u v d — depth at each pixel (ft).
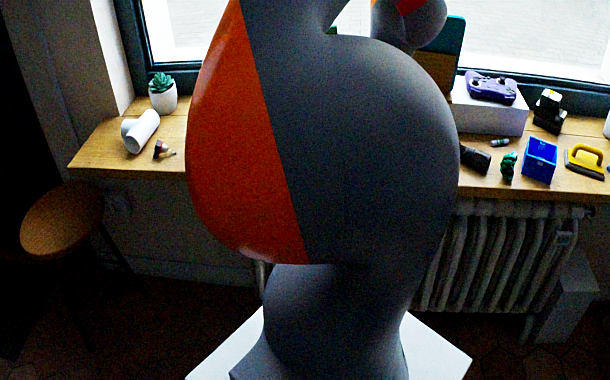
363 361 1.317
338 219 0.908
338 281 1.257
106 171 3.133
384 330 1.260
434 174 0.930
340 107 0.866
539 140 2.842
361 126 0.862
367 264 1.079
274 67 0.907
